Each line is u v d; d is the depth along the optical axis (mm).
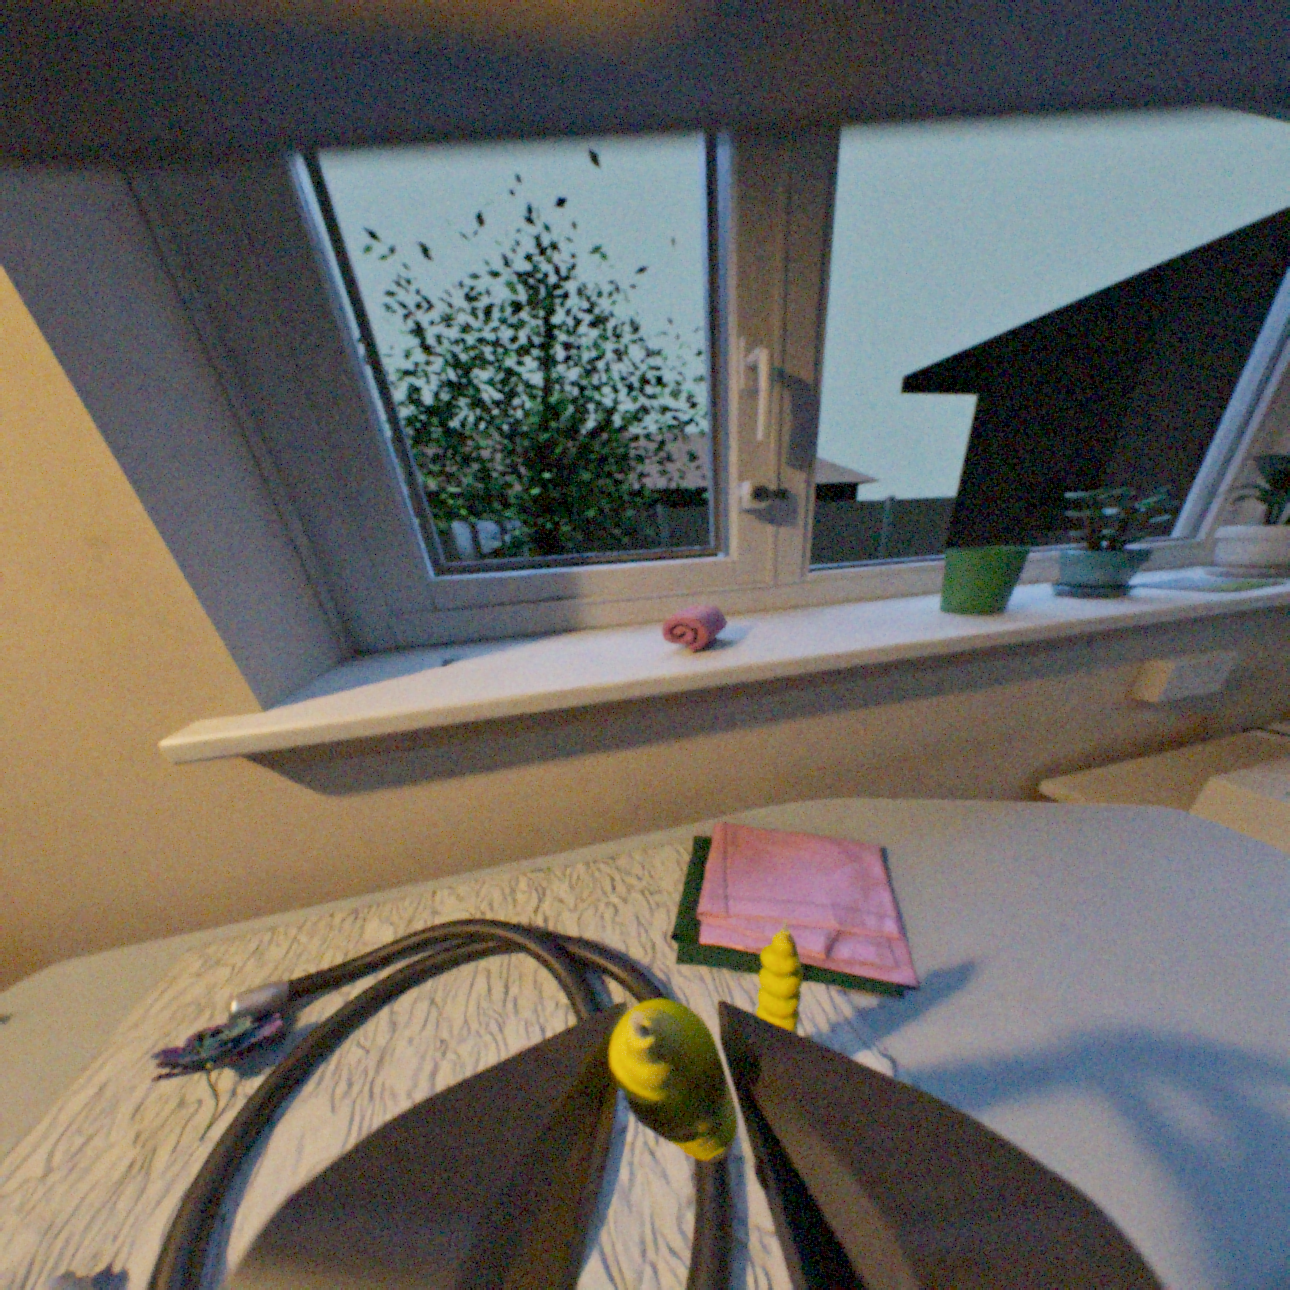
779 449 603
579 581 612
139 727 351
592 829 523
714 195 486
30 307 250
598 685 396
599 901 388
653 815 540
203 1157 236
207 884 424
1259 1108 232
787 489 617
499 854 502
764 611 698
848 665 462
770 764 555
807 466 624
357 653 570
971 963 316
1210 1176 209
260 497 437
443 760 434
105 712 341
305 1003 314
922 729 604
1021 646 585
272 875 438
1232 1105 233
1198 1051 257
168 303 366
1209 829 432
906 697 569
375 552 532
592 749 475
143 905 416
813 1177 51
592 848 457
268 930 378
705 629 457
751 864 402
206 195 381
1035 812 472
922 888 383
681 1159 225
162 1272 190
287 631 432
